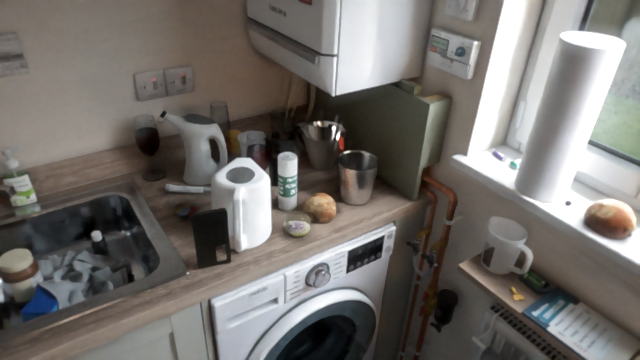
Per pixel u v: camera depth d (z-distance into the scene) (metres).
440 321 1.498
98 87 1.343
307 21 1.172
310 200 1.316
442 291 1.487
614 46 0.950
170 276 1.120
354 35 1.169
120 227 1.452
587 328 1.064
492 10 1.125
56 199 1.356
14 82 1.220
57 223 1.344
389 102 1.395
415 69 1.353
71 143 1.375
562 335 1.045
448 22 1.244
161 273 1.127
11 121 1.259
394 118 1.396
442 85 1.322
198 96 1.532
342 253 1.339
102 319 1.008
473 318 1.484
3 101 1.226
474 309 1.469
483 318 1.309
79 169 1.404
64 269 1.278
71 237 1.387
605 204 1.045
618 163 1.119
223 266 1.159
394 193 1.463
